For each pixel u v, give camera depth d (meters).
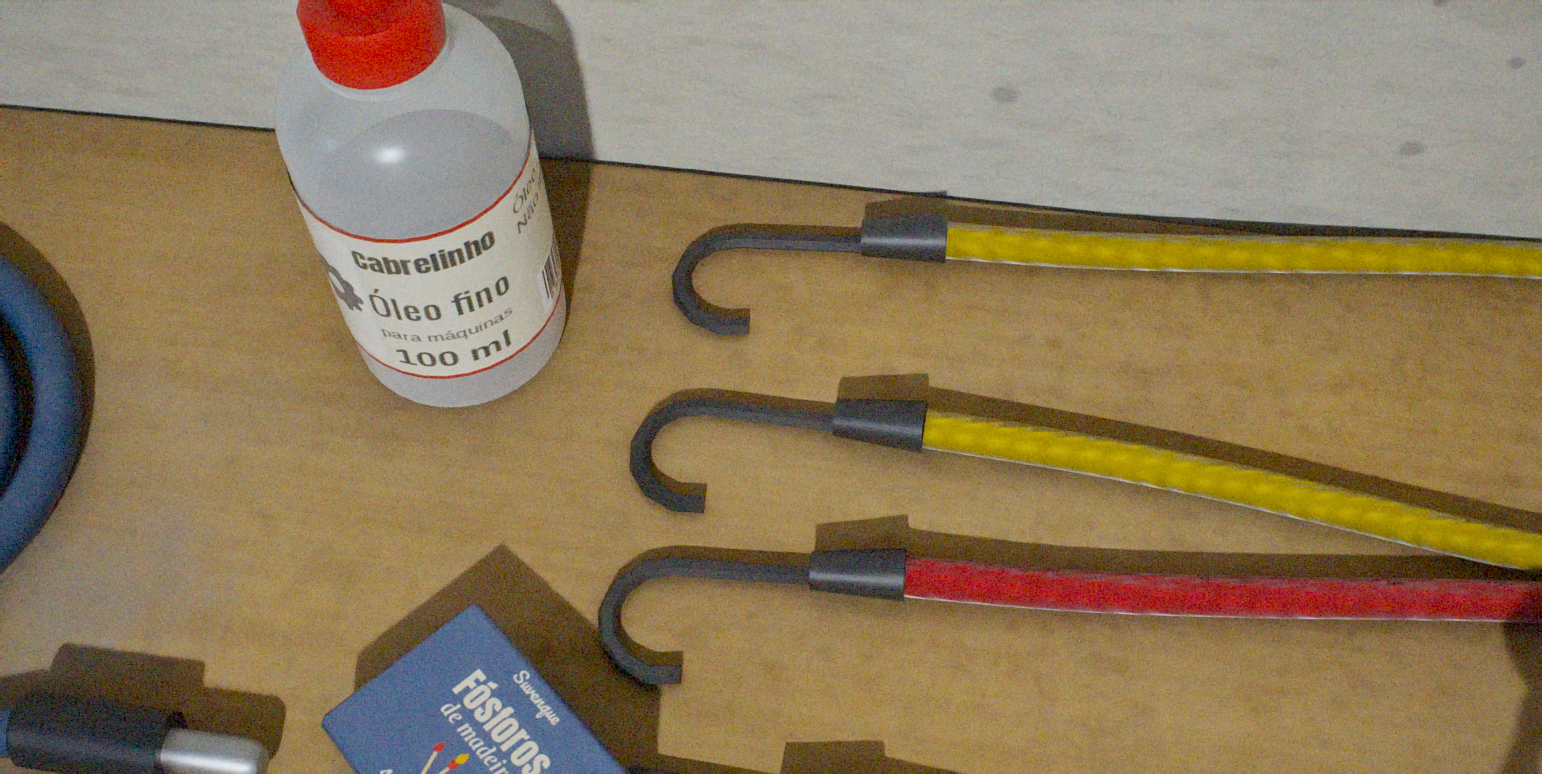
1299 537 0.353
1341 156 0.371
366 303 0.342
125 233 0.400
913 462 0.364
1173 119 0.370
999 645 0.343
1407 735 0.331
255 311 0.388
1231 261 0.381
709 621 0.347
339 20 0.295
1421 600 0.337
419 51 0.301
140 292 0.392
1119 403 0.370
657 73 0.382
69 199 0.406
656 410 0.372
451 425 0.372
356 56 0.295
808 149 0.396
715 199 0.401
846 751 0.333
